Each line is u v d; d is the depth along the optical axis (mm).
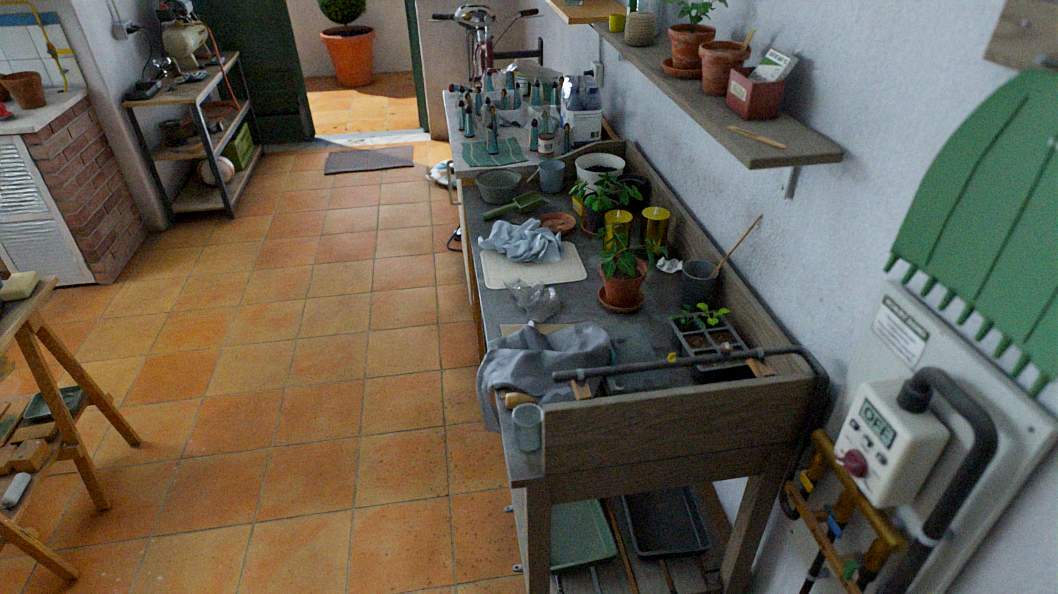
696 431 1100
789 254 1216
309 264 3320
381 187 4090
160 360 2696
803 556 1240
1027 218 668
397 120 5139
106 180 3246
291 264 3323
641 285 1592
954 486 777
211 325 2895
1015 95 659
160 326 2895
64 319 2952
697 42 1287
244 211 3839
